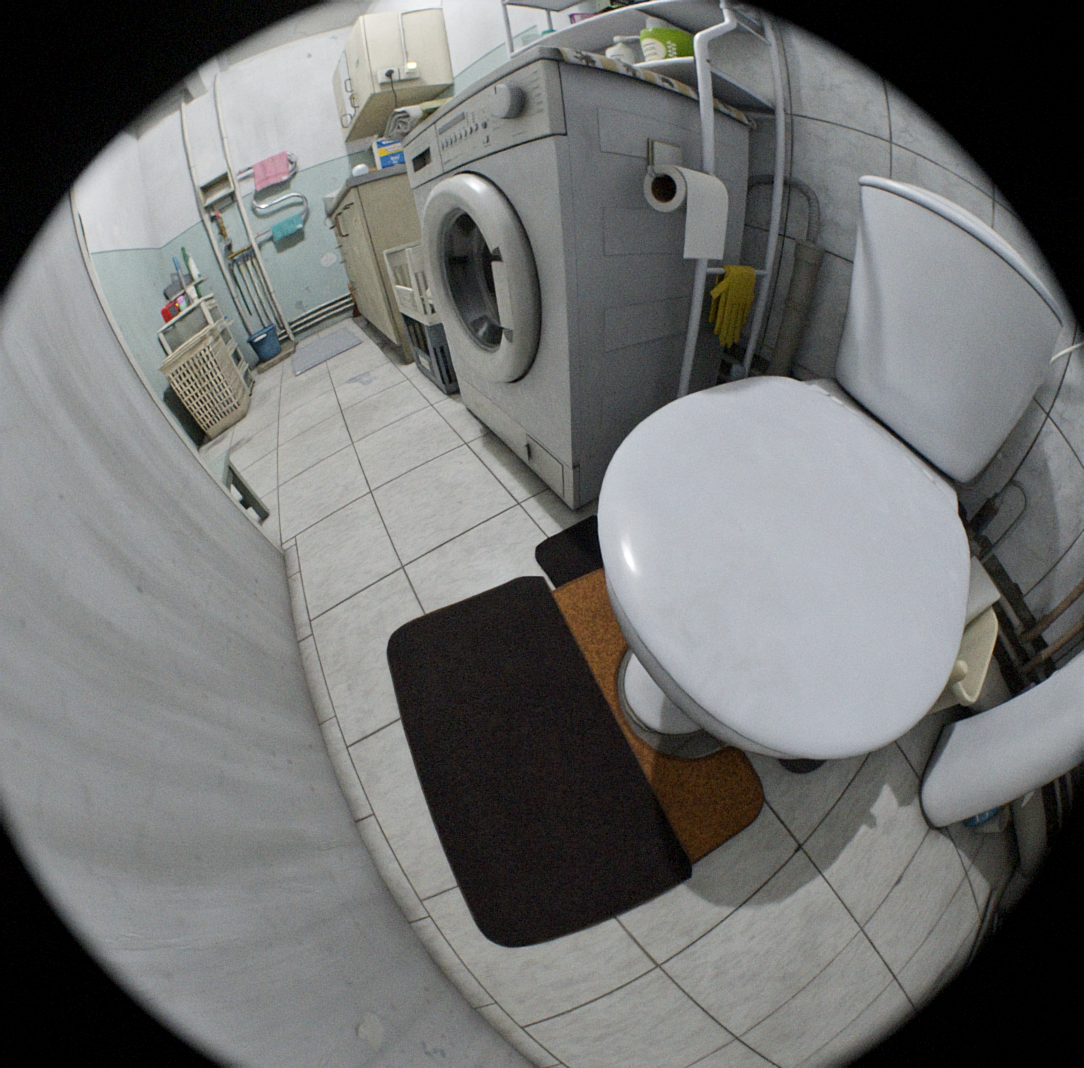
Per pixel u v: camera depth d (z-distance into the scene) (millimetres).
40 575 101
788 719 148
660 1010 223
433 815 465
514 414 773
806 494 222
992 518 251
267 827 279
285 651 594
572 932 337
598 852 411
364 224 844
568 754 504
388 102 579
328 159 1155
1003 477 226
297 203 1320
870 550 188
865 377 329
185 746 235
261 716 412
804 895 299
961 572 167
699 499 229
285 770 389
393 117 318
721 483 236
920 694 131
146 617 262
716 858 384
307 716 542
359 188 717
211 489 546
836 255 336
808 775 426
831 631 164
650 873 381
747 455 251
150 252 720
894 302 216
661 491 239
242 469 1115
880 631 157
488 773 497
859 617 165
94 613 174
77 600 152
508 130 239
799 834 371
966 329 133
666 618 190
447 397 1158
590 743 511
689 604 191
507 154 280
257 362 2048
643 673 529
